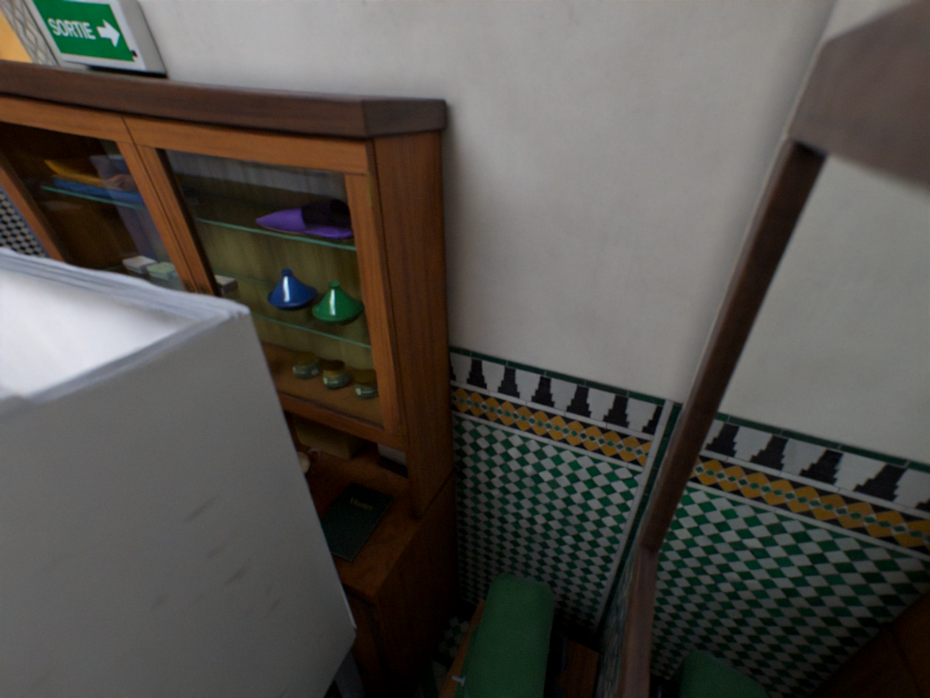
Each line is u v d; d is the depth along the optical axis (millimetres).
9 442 346
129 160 847
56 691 425
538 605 1005
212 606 570
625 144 707
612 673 946
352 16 775
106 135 835
